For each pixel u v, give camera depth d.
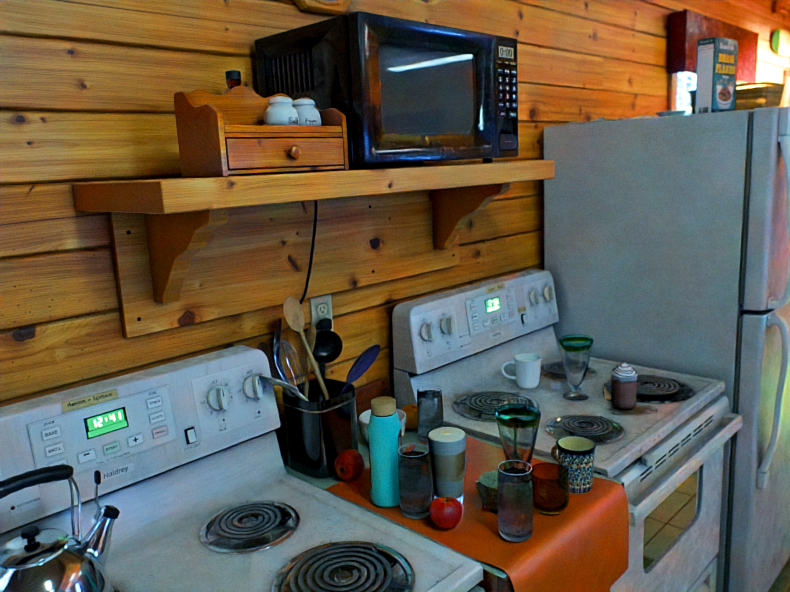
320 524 1.322
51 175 1.236
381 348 1.919
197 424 1.376
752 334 1.966
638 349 2.225
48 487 1.171
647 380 2.025
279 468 1.535
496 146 1.605
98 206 1.193
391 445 1.352
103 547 1.088
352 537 1.270
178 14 1.382
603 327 2.300
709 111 2.187
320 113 1.329
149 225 1.339
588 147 2.227
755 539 2.110
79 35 1.247
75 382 1.308
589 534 1.313
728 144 1.926
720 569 2.156
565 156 2.291
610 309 2.271
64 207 1.258
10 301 1.207
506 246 2.319
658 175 2.081
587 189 2.255
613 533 1.389
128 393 1.279
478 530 1.285
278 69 1.437
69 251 1.277
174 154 1.406
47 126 1.223
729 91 2.241
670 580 1.818
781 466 2.260
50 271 1.251
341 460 1.487
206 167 1.146
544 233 2.400
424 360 1.871
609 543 1.378
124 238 1.326
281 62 1.431
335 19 1.291
